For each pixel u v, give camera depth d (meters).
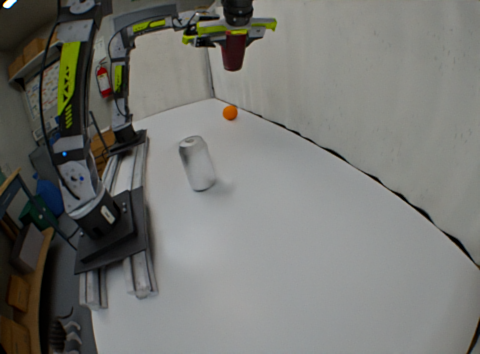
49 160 1.067
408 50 0.183
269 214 0.331
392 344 0.102
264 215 0.330
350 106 0.389
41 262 0.488
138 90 0.975
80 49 0.095
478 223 0.130
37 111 0.863
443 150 0.199
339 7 0.251
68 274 0.672
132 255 0.223
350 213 0.312
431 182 0.244
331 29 0.306
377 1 0.161
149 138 0.718
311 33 0.369
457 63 0.098
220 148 0.562
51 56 0.667
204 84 1.218
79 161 0.163
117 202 0.288
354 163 0.433
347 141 0.443
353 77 0.340
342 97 0.403
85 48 0.100
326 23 0.303
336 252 0.250
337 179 0.399
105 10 0.098
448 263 0.158
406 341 0.094
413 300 0.142
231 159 0.501
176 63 1.019
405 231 0.250
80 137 0.153
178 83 1.114
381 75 0.265
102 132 1.414
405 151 0.285
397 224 0.268
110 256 0.203
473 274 0.101
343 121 0.434
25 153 0.774
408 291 0.159
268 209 0.341
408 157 0.283
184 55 1.007
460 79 0.109
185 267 0.246
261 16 0.476
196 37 0.383
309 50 0.408
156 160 0.536
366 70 0.290
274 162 0.474
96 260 0.191
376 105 0.311
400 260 0.207
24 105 0.648
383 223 0.278
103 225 0.213
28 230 0.491
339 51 0.334
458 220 0.180
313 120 0.532
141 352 0.117
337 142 0.486
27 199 0.745
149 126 0.882
